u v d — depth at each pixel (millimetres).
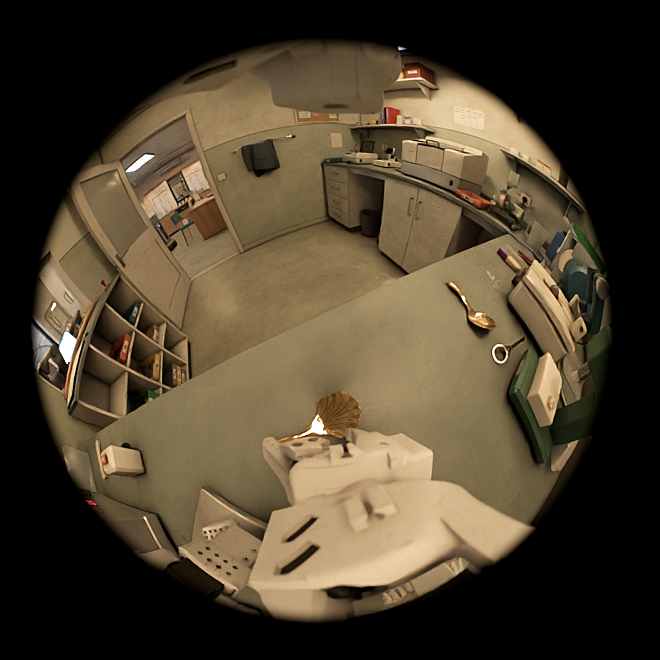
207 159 909
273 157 1212
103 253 496
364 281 1501
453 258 289
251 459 150
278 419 174
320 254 1787
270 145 1062
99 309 361
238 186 1353
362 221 1790
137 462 111
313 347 217
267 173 1379
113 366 426
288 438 154
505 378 151
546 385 80
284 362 210
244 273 1783
